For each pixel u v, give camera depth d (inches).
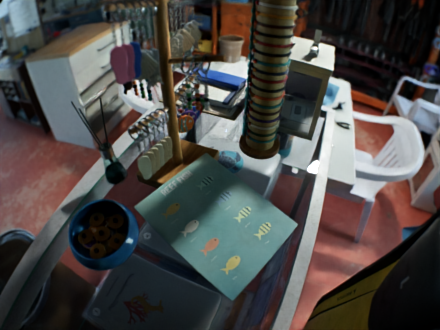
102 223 13.60
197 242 13.47
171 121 14.19
